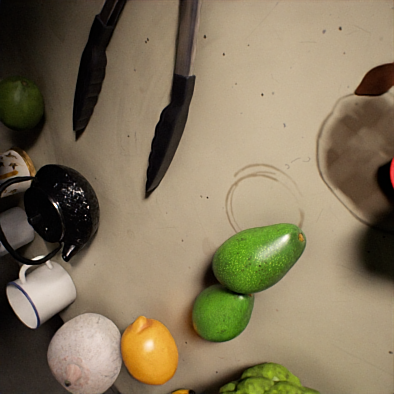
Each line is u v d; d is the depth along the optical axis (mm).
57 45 433
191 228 415
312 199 313
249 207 355
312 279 343
